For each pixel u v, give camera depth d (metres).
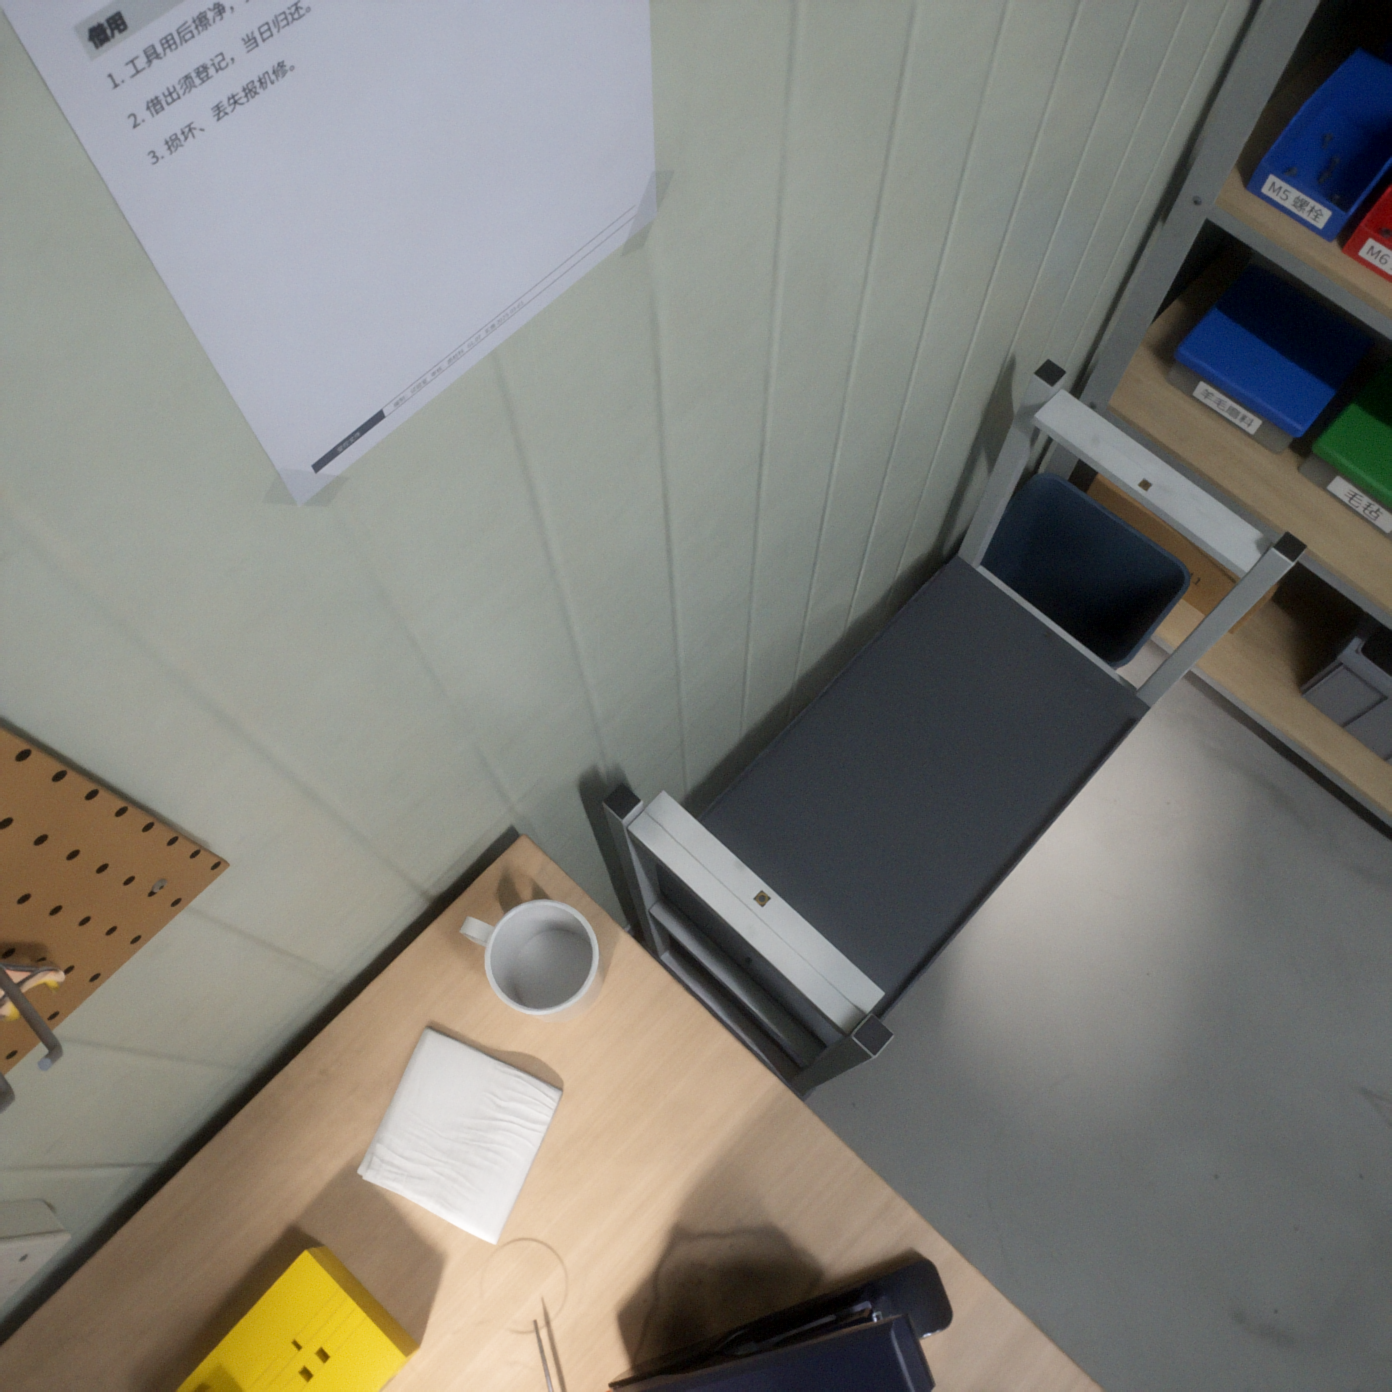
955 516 1.526
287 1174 0.855
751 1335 0.796
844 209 0.678
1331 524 1.428
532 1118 0.858
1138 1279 1.580
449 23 0.369
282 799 0.640
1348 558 1.411
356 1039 0.890
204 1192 0.851
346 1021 0.895
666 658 0.995
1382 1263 1.579
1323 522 1.429
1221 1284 1.575
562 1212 0.844
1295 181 1.116
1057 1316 1.565
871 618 1.555
